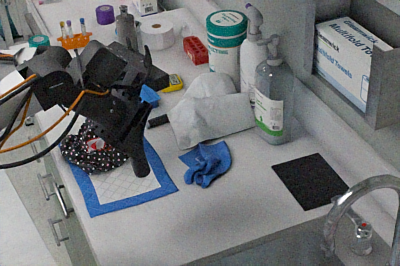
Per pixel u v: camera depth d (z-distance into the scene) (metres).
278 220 1.409
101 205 1.467
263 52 1.620
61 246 2.655
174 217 1.430
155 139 1.661
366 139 1.467
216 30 1.706
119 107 1.171
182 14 2.226
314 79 1.615
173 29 2.140
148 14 2.394
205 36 2.093
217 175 1.526
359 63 1.236
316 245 1.382
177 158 1.596
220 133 1.659
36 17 2.482
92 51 1.096
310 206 1.434
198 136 1.624
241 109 1.665
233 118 1.661
